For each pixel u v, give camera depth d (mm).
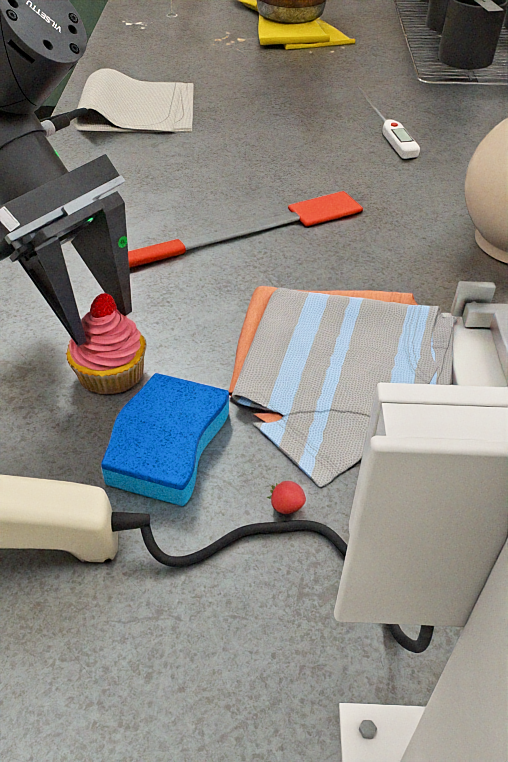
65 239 551
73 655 443
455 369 602
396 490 228
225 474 543
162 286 704
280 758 404
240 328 662
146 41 1145
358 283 714
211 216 794
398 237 773
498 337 610
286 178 856
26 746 406
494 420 240
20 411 584
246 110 982
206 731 413
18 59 441
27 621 458
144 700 425
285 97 1013
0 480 450
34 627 455
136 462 515
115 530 477
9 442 560
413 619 287
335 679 436
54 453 554
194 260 736
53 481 464
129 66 1075
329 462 548
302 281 715
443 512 235
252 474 543
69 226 497
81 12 2529
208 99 1003
